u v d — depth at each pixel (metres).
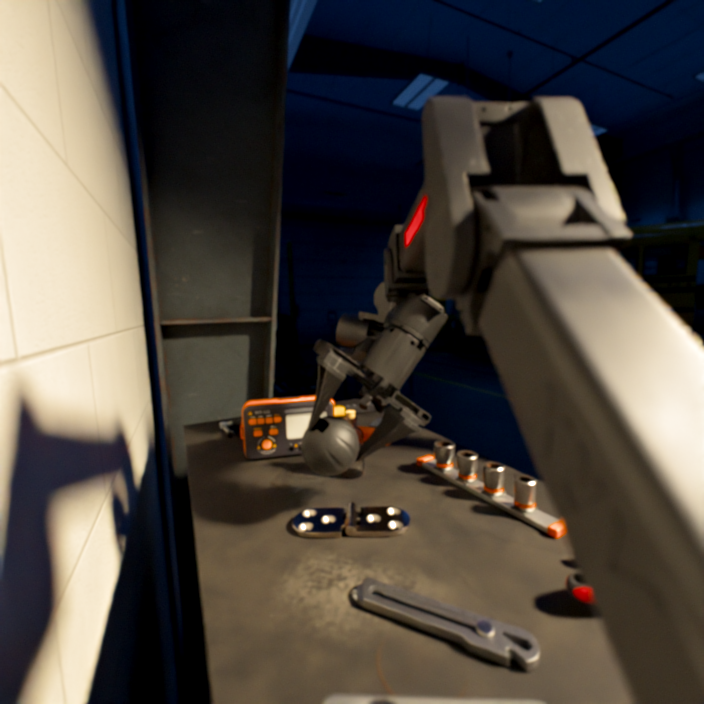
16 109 0.294
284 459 0.636
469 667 0.262
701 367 0.113
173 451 1.126
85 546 0.374
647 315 0.129
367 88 10.175
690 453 0.094
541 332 0.130
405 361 0.415
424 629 0.290
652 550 0.086
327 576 0.355
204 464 0.624
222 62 1.085
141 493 0.745
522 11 7.894
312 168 12.171
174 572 1.320
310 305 12.358
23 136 0.304
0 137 0.263
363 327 0.627
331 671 0.261
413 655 0.272
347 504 0.484
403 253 0.383
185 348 1.116
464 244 0.173
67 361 0.366
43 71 0.366
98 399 0.472
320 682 0.254
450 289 0.188
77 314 0.412
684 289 7.674
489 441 3.350
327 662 0.268
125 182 0.890
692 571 0.078
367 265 13.138
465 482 0.514
